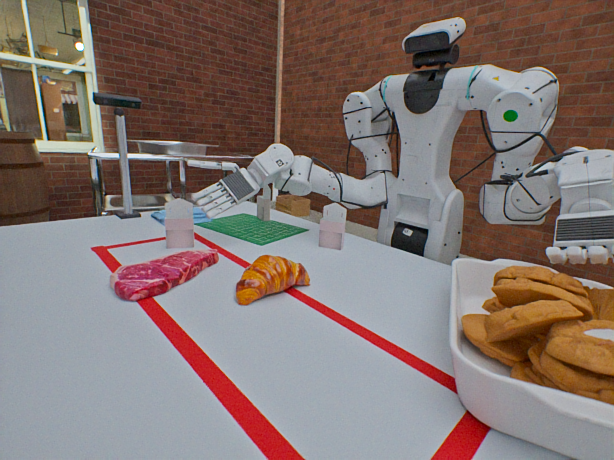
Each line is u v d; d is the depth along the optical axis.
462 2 2.877
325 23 4.055
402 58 3.358
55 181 3.311
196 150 1.626
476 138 2.931
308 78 4.399
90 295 0.556
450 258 0.983
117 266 0.676
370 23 3.583
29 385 0.361
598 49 2.284
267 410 0.345
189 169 4.195
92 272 0.642
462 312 0.551
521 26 2.587
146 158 1.464
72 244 0.785
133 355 0.416
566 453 0.310
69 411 0.331
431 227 0.943
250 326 0.493
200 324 0.491
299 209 4.235
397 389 0.386
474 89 0.771
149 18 3.529
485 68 0.764
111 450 0.294
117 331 0.463
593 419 0.259
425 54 0.864
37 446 0.295
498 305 0.493
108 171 3.598
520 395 0.301
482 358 0.438
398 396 0.375
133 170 3.762
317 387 0.381
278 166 0.890
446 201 0.895
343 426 0.332
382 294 0.624
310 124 4.486
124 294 0.541
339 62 3.971
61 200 3.380
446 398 0.377
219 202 0.836
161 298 0.559
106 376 0.379
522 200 0.711
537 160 2.619
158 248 0.792
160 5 3.570
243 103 4.488
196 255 0.690
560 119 2.481
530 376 0.369
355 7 3.701
